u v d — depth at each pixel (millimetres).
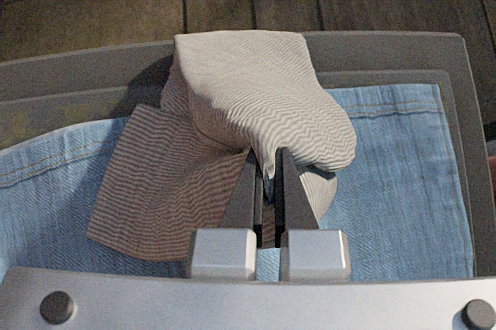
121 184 214
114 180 215
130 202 211
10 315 63
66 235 213
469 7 888
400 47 270
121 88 243
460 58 271
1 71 256
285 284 67
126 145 217
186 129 215
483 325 56
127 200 212
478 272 250
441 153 238
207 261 79
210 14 851
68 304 63
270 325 61
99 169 221
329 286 66
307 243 81
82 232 213
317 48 266
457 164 243
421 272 228
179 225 162
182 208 158
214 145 175
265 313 63
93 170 221
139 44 266
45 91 255
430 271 228
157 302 65
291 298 65
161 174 211
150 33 841
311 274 77
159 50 262
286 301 64
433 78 251
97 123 229
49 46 829
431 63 269
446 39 273
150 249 187
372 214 233
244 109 131
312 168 147
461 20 881
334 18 864
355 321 61
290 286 66
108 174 216
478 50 872
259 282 68
